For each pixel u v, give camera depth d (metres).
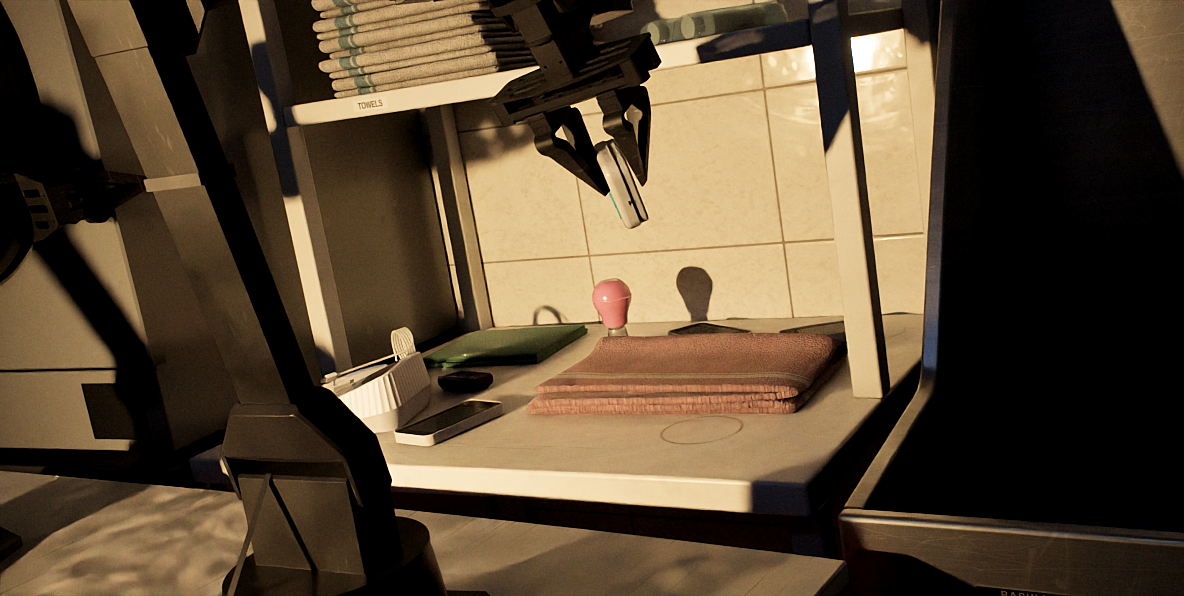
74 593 0.954
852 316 1.120
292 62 1.527
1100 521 1.374
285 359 0.659
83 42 1.272
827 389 1.184
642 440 1.115
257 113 1.471
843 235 1.104
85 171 1.118
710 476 0.991
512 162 1.686
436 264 1.762
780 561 0.793
